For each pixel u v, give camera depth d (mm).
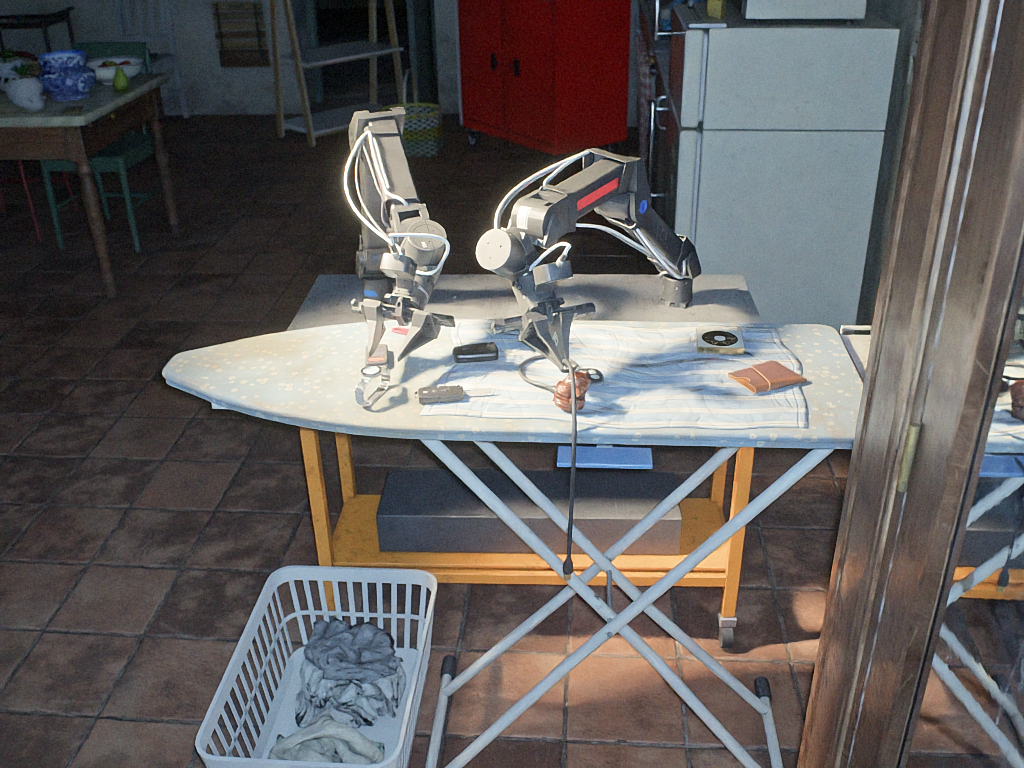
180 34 6833
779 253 2955
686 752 1969
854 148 2791
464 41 5793
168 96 6713
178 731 2032
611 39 5364
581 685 2132
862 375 1563
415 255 1534
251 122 6830
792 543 2557
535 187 5349
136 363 3549
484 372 1557
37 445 3055
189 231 4817
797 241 2933
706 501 2355
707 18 2832
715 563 2148
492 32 5550
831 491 2761
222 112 7074
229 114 7067
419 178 5540
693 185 2880
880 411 973
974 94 753
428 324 1527
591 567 1866
